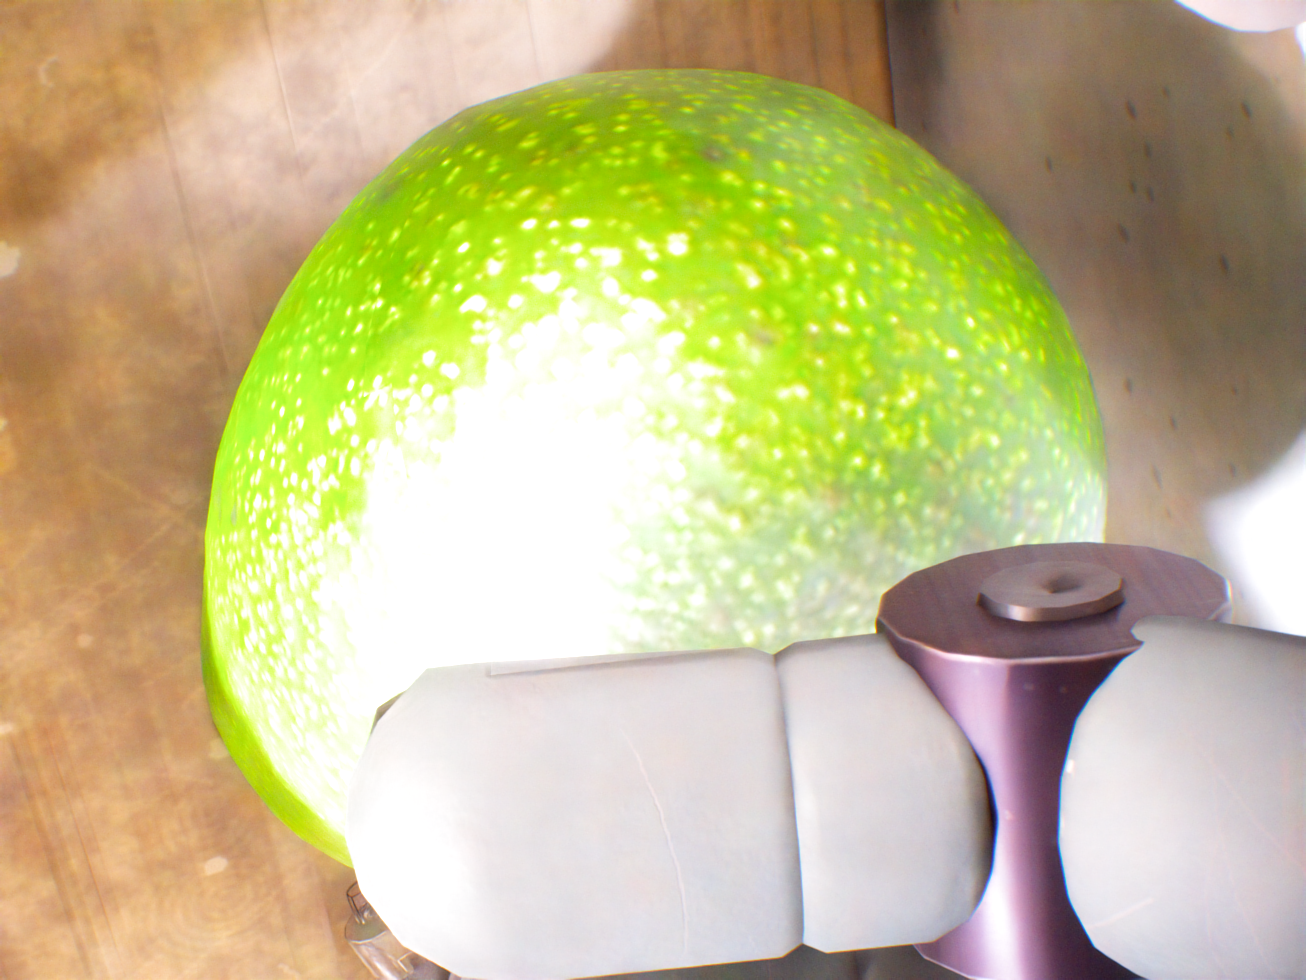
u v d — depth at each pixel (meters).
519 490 0.199
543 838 0.117
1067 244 0.259
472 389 0.201
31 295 0.258
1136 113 0.237
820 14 0.265
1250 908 0.108
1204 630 0.113
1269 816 0.107
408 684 0.210
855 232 0.200
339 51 0.254
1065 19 0.245
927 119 0.282
